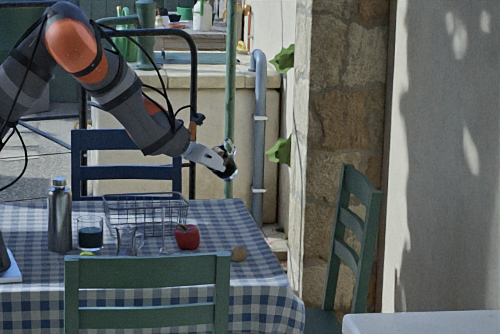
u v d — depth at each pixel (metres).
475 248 3.749
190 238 3.783
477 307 3.736
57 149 8.824
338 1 4.631
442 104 4.054
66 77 10.618
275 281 3.530
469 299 3.807
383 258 4.799
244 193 6.975
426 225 4.240
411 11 4.395
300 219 4.855
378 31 4.680
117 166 4.626
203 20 8.322
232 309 3.474
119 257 3.043
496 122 3.561
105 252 3.771
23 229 3.994
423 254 4.278
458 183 3.901
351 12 4.648
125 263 3.040
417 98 4.332
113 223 4.093
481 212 3.693
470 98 3.781
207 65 7.138
